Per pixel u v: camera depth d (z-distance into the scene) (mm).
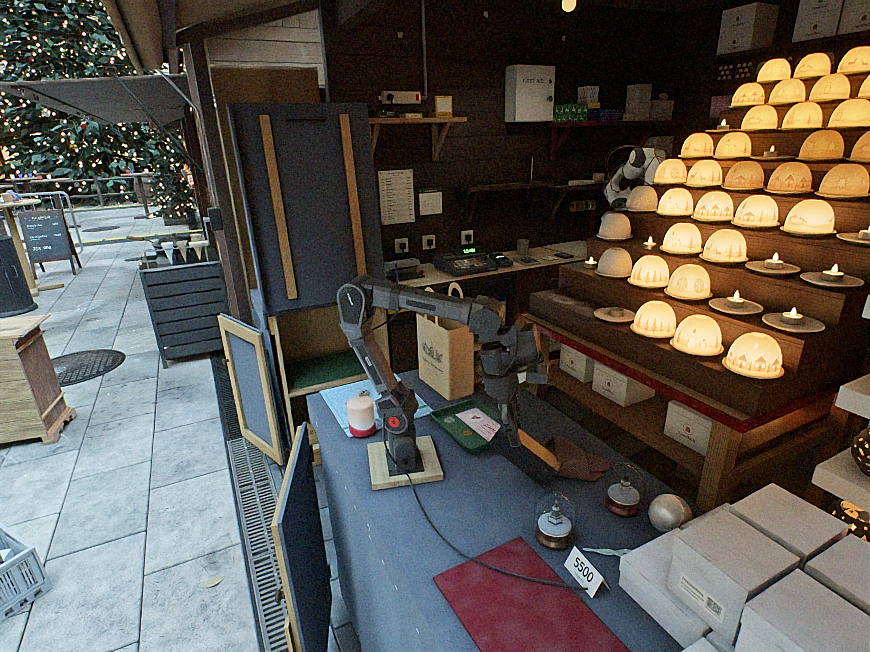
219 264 3789
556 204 3262
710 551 675
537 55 2929
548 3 2855
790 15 2680
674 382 1176
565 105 2939
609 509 983
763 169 1456
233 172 2477
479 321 931
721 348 1145
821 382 1103
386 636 1196
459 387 1424
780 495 774
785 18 2704
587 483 1068
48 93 3437
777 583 623
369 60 2520
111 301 5643
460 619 768
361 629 1396
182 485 2509
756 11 2629
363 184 2270
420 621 805
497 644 726
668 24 3289
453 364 1386
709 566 660
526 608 781
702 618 690
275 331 2274
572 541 912
